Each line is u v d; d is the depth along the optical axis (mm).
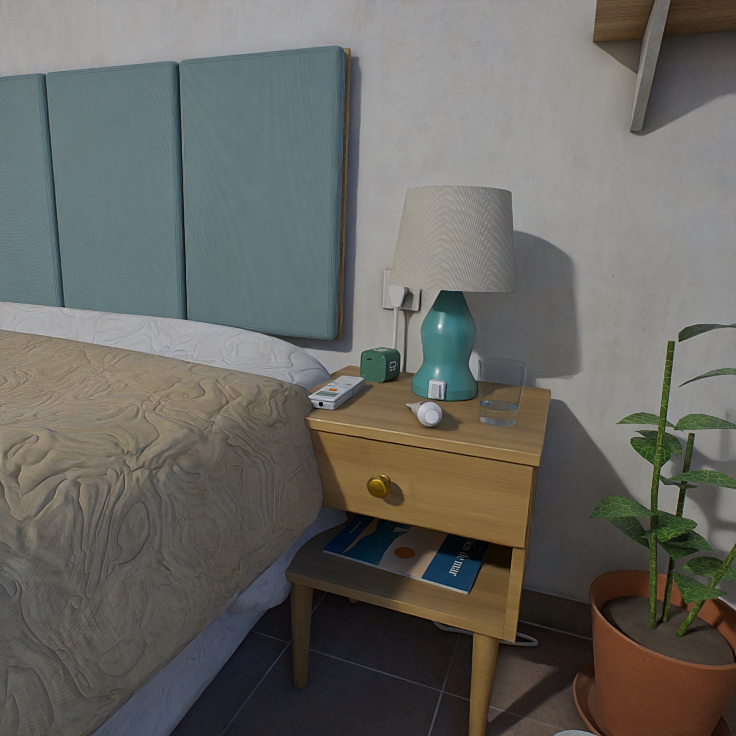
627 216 989
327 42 1118
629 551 1103
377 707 961
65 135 1319
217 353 1064
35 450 515
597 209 1004
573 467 1110
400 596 856
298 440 778
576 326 1056
